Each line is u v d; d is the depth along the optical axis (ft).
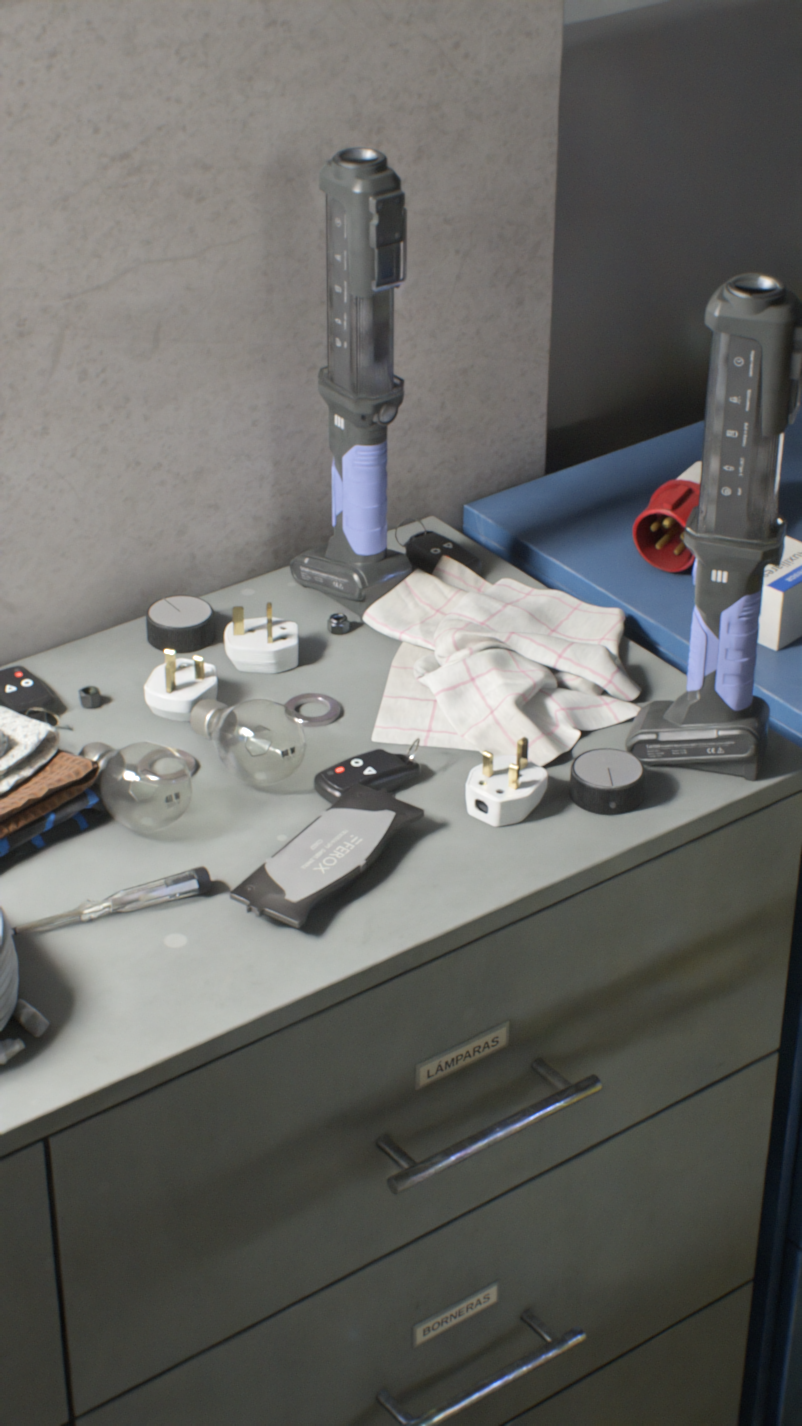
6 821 5.440
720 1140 6.279
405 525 6.732
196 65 5.723
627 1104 5.966
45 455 5.951
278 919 5.251
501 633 6.032
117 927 5.287
